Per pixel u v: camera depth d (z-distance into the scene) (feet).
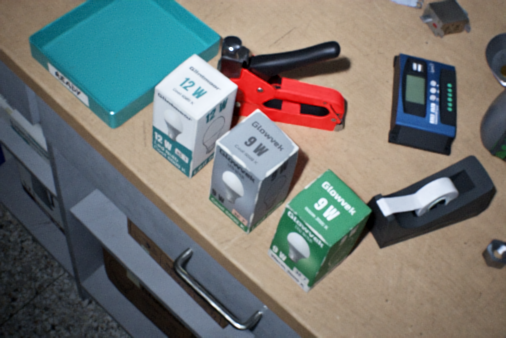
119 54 3.035
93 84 2.930
